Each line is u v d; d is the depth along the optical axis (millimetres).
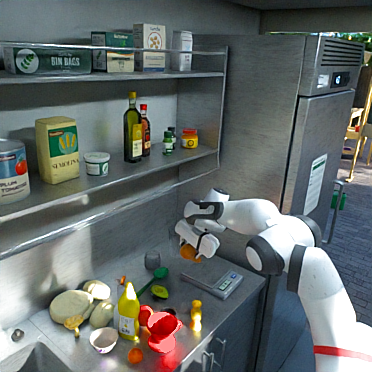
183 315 1423
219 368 1563
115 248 1662
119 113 1481
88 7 1242
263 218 956
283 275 1715
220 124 1621
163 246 1921
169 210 1924
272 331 1825
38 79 889
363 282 3214
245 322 1676
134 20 1416
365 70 9900
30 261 1312
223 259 1826
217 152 1644
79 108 1321
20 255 1273
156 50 1166
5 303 1276
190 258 1467
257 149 1570
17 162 976
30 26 1103
